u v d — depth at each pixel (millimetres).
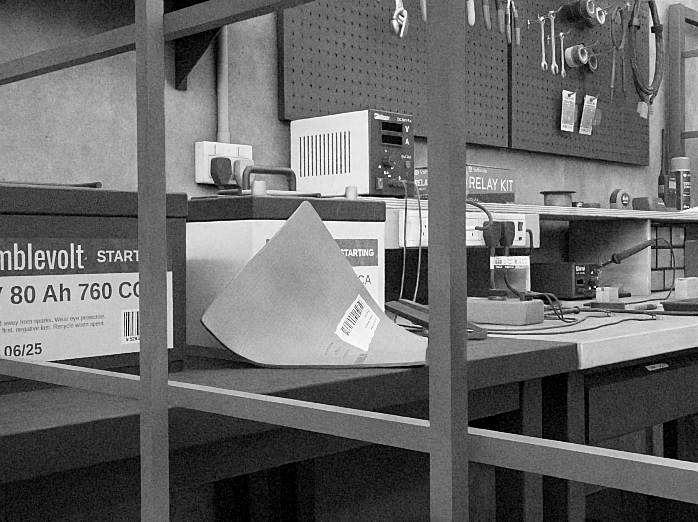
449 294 134
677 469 115
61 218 927
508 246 1919
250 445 937
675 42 3131
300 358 1095
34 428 721
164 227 188
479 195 2054
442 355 135
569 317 1785
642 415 1560
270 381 957
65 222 930
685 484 114
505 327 1575
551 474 127
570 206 2304
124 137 1624
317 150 1811
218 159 1711
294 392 919
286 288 1130
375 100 2067
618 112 2885
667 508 2418
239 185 1766
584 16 2599
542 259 2612
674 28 3133
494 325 1617
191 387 185
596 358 1357
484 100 2369
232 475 920
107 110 1599
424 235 1746
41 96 1511
